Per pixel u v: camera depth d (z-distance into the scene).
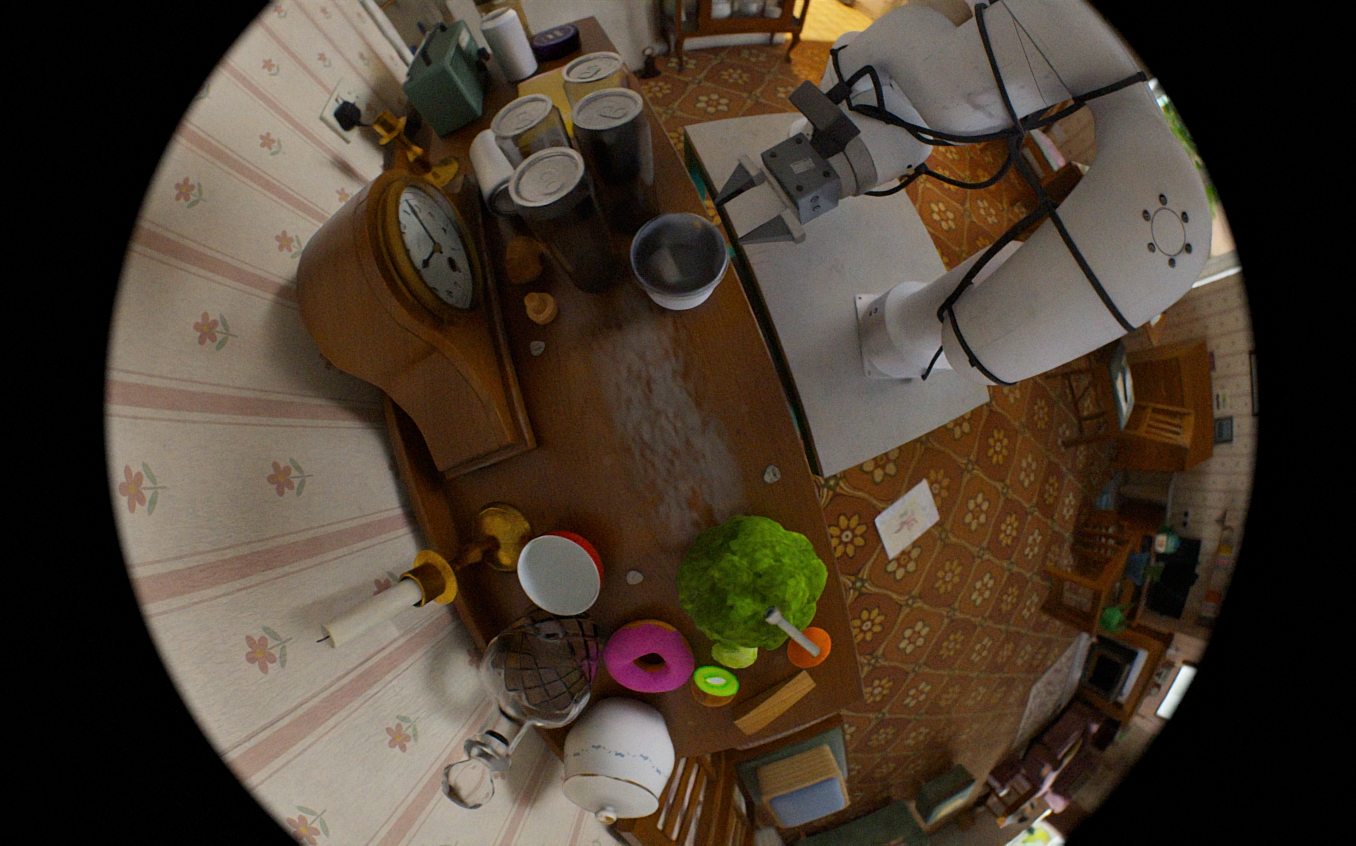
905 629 1.135
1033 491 1.154
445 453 0.313
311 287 0.158
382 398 0.311
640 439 0.363
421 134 0.402
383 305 0.188
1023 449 1.169
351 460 0.260
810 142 0.224
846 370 0.458
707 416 0.363
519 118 0.212
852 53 0.153
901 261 0.466
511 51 0.325
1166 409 0.472
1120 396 0.710
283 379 0.182
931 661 1.116
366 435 0.293
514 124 0.213
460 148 0.394
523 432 0.334
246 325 0.133
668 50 1.275
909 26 0.098
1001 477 1.165
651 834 0.299
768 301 0.465
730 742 0.337
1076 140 0.715
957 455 1.177
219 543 0.072
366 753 0.101
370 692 0.153
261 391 0.152
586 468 0.362
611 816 0.173
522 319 0.373
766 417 0.362
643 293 0.372
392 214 0.173
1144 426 0.585
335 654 0.142
